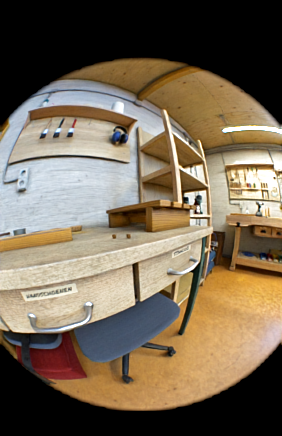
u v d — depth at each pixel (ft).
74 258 0.409
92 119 1.566
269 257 2.826
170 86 1.280
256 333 0.722
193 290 1.593
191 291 1.626
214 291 3.219
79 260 0.415
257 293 2.089
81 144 1.653
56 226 1.755
